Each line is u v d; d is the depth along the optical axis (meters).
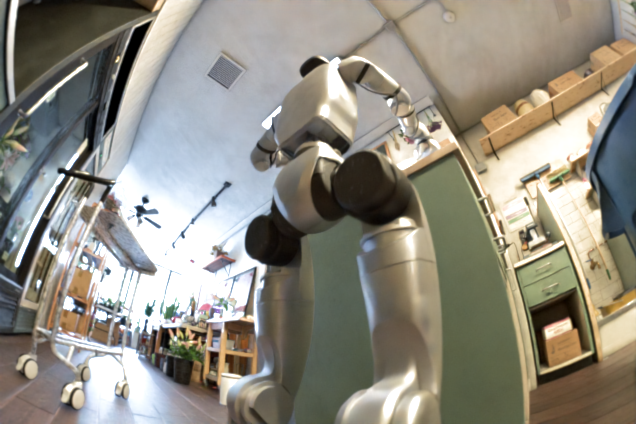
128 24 0.809
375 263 0.275
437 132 2.358
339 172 0.346
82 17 0.546
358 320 0.551
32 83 0.356
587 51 1.445
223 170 3.471
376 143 3.003
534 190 1.866
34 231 0.822
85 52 0.606
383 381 0.202
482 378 0.295
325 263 0.728
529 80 2.083
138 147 2.983
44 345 0.748
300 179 0.380
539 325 1.331
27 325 0.699
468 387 0.302
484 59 2.018
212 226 4.731
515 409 0.217
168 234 5.080
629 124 0.267
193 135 2.919
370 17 1.830
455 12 1.662
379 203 0.305
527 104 1.994
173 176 3.532
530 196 1.903
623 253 0.837
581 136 1.569
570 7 1.111
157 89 2.297
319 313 0.647
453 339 0.376
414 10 1.709
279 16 1.821
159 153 3.120
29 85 0.345
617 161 0.345
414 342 0.215
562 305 1.248
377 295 0.256
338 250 0.715
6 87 0.221
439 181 0.572
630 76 0.210
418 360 0.206
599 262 1.116
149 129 2.753
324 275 0.706
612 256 1.023
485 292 0.378
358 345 0.514
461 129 2.839
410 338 0.218
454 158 0.566
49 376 0.408
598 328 0.699
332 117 0.477
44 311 1.047
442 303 0.431
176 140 2.959
